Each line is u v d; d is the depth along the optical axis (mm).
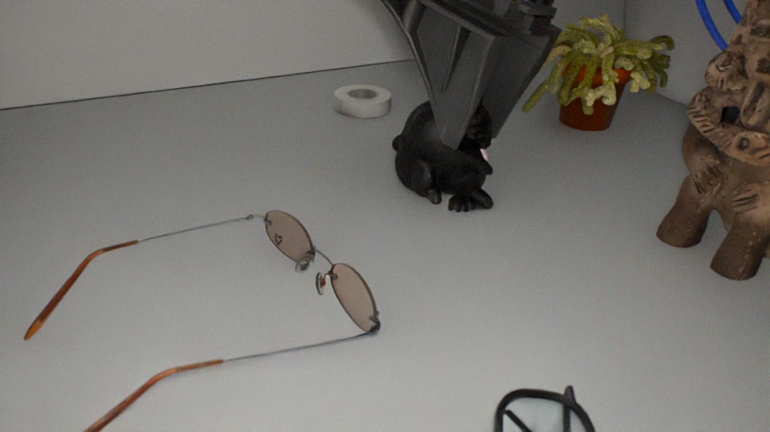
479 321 328
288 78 658
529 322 329
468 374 294
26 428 257
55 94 564
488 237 400
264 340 308
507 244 394
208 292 339
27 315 317
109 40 565
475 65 376
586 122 559
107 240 379
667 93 640
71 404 269
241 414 268
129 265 358
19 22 525
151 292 337
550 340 317
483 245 392
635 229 417
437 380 290
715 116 386
